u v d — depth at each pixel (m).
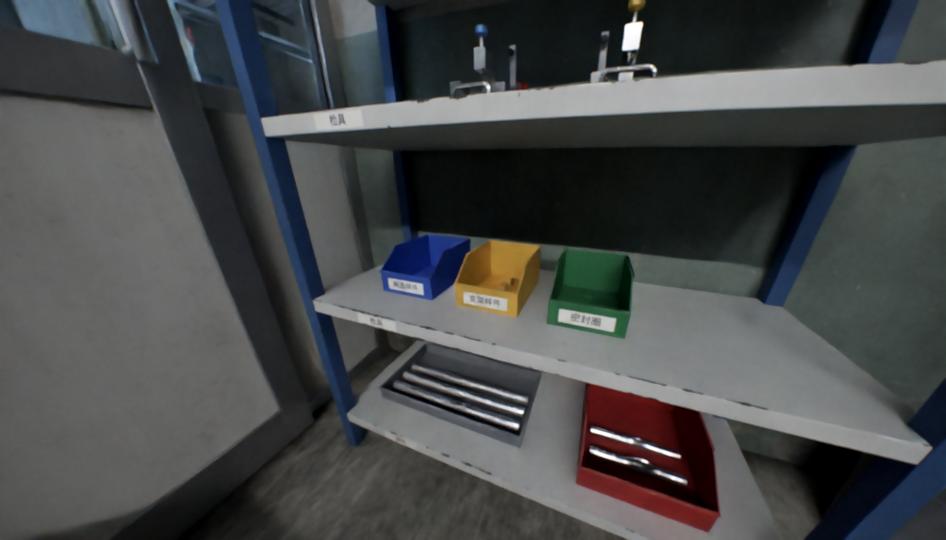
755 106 0.230
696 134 0.387
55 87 0.358
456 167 0.777
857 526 0.327
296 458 0.739
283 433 0.748
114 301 0.443
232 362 0.618
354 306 0.558
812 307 0.587
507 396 0.760
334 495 0.655
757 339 0.457
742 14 0.469
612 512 0.513
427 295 0.585
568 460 0.609
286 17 7.350
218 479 0.613
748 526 0.489
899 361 0.562
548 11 0.569
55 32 1.301
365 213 0.967
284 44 5.691
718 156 0.555
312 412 0.879
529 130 0.381
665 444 0.642
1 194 0.337
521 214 0.757
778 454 0.735
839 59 0.445
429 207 0.859
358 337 1.036
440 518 0.614
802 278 0.575
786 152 0.514
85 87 0.381
